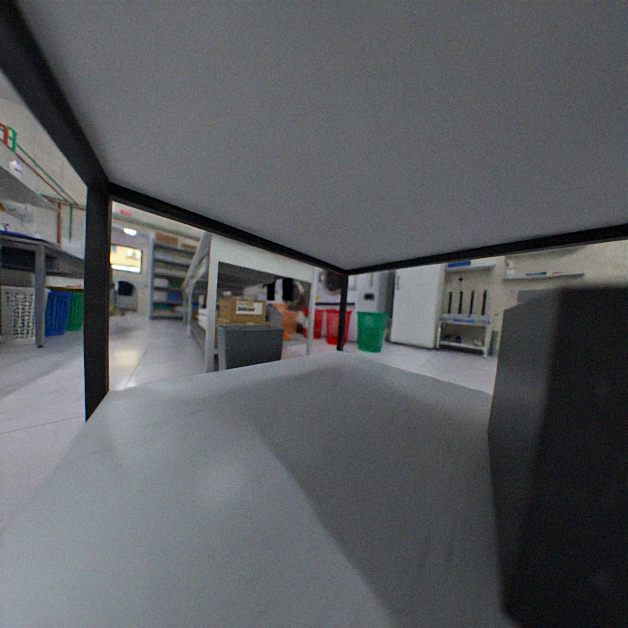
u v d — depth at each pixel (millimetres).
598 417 86
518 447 133
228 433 271
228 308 985
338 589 118
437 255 601
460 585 122
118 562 122
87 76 166
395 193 318
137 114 202
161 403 335
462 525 161
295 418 325
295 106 188
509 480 142
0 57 133
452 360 1749
